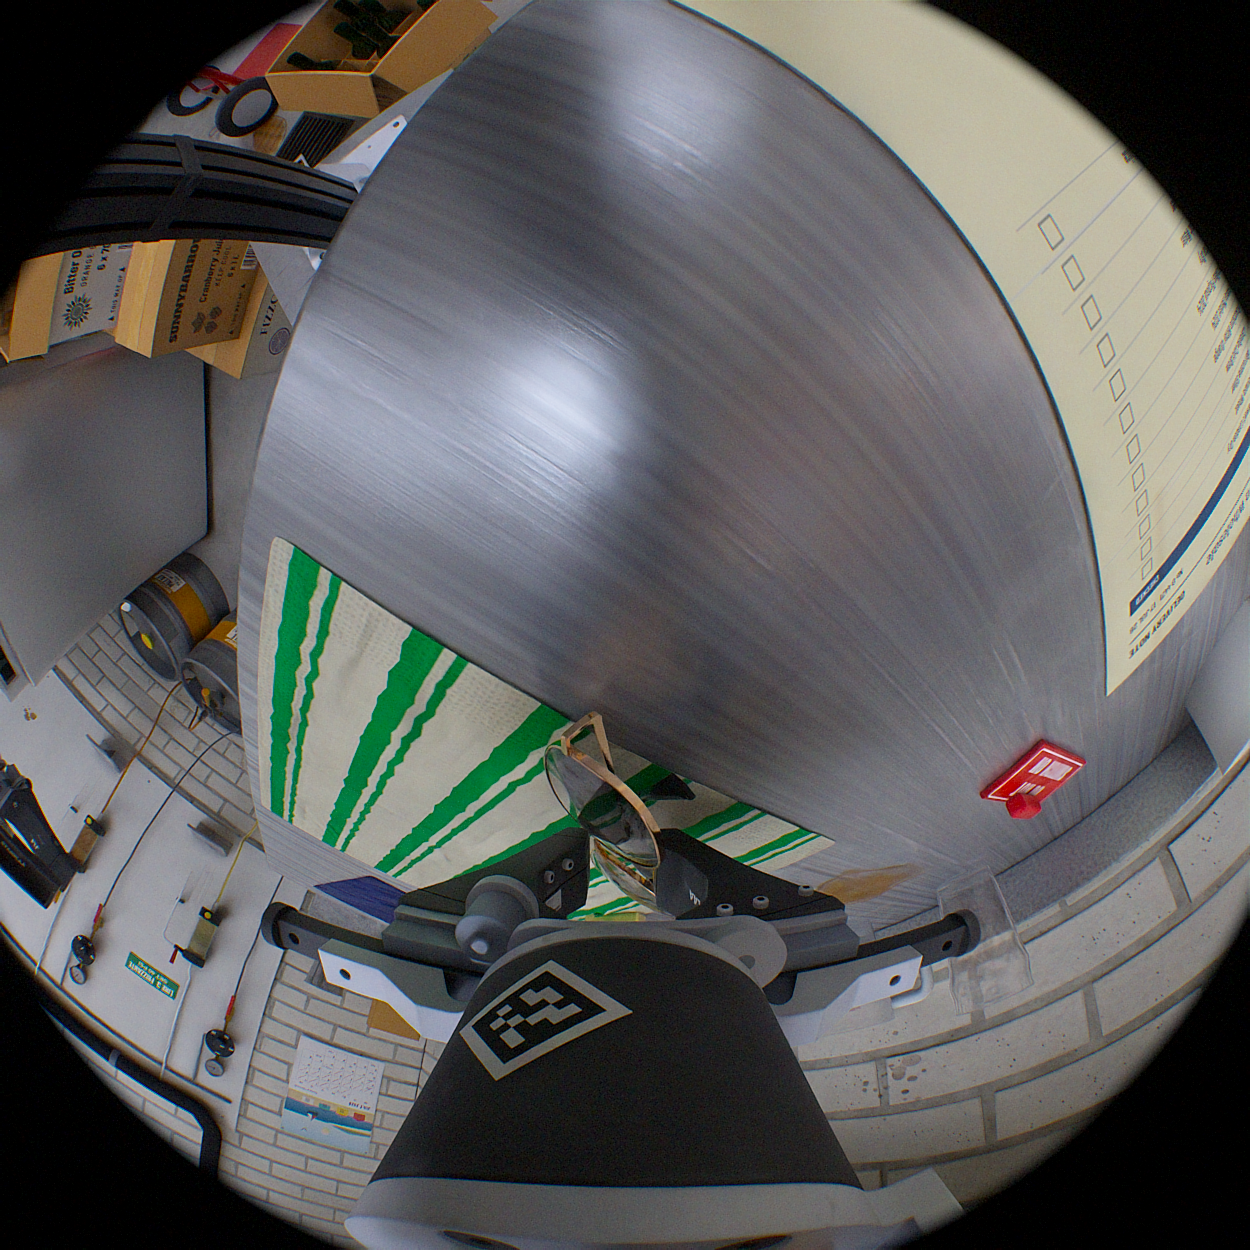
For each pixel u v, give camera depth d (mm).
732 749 137
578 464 86
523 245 59
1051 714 125
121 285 248
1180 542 68
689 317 67
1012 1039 137
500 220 56
